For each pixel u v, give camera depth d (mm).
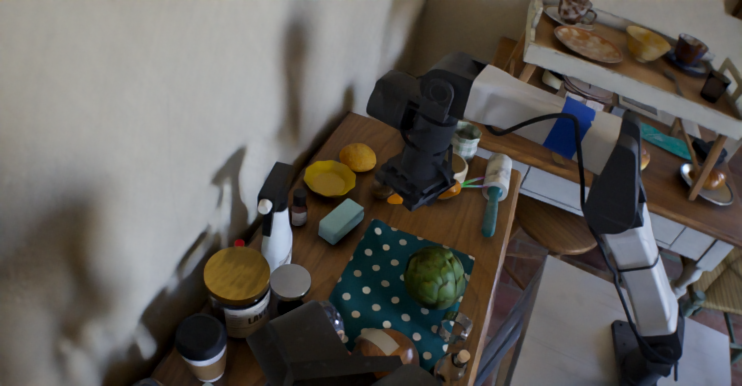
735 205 1135
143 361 635
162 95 483
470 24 1656
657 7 1370
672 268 1992
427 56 1798
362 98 1307
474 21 1644
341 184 947
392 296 783
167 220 582
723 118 935
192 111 550
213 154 638
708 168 1039
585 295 839
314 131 1018
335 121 1140
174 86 497
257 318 659
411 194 694
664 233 1142
